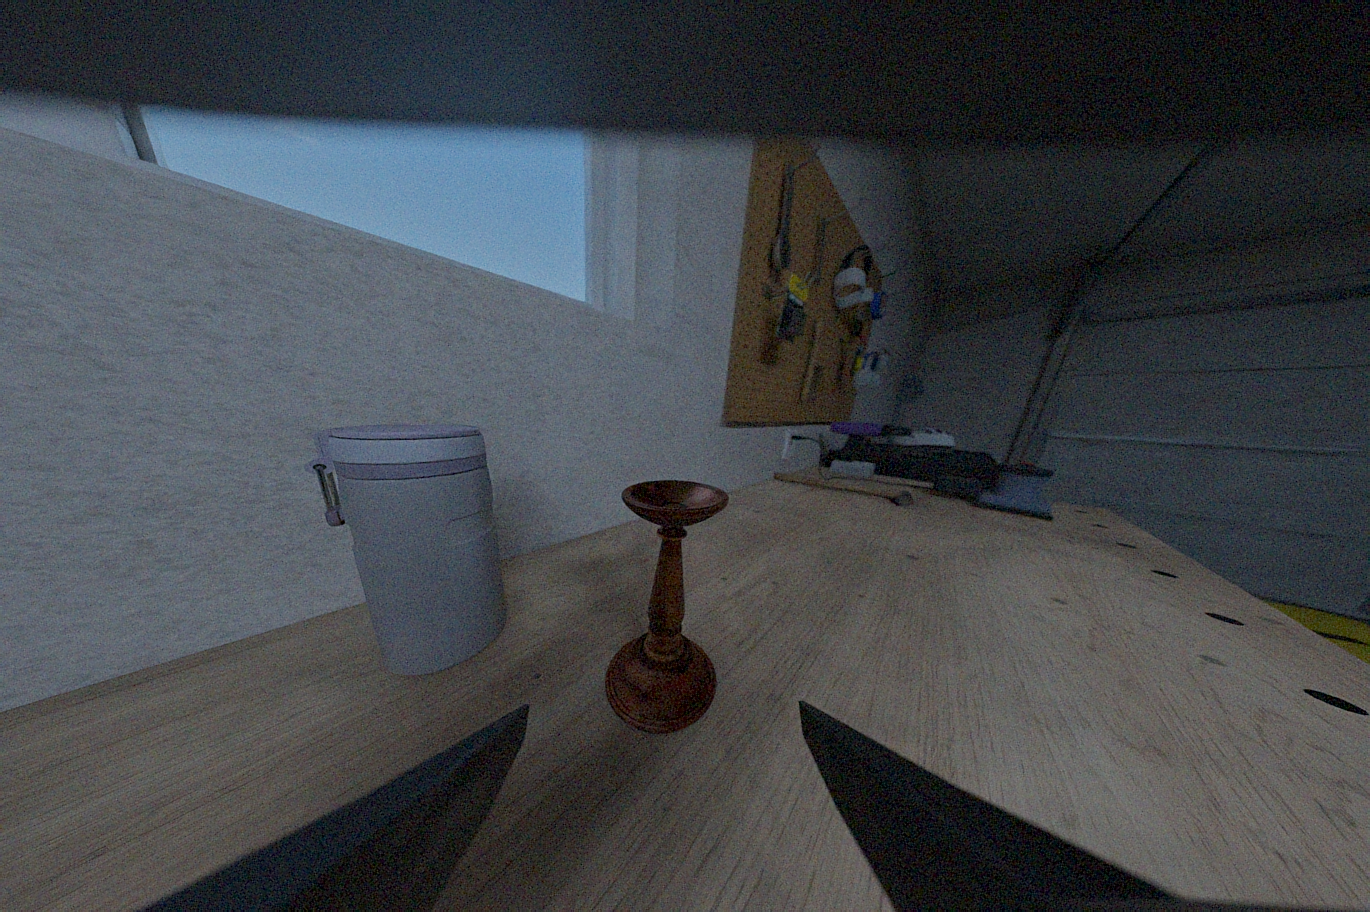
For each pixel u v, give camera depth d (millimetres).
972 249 1668
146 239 164
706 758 155
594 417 391
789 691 195
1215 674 222
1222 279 1512
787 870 118
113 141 194
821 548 407
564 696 185
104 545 177
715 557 370
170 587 196
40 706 167
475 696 183
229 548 209
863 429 894
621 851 121
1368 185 1141
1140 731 178
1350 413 1350
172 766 143
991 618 275
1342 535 1388
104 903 104
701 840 125
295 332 207
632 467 461
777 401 708
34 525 162
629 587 301
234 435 199
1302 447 1419
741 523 487
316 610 248
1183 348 1599
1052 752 164
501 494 331
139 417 175
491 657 212
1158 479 1711
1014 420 2073
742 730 170
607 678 195
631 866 118
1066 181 1178
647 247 455
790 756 158
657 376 452
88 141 189
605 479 429
